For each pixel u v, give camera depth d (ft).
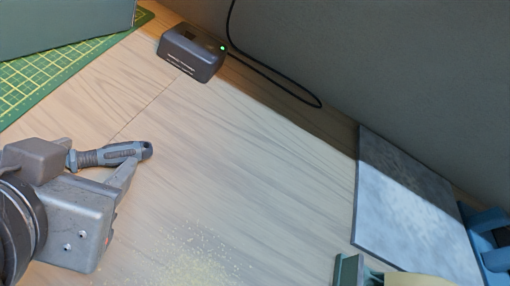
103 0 1.350
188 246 0.925
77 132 1.078
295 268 0.995
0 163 0.453
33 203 0.414
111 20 1.493
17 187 0.406
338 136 1.726
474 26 1.255
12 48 1.117
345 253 1.116
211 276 0.871
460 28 1.293
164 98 1.411
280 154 1.428
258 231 1.067
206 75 1.555
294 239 1.092
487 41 1.261
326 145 1.617
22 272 0.351
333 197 1.339
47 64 1.245
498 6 1.158
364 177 1.477
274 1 1.710
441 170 1.831
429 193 1.590
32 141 0.525
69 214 0.447
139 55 1.576
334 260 1.074
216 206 1.086
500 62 1.283
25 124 0.999
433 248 1.258
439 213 1.482
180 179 1.116
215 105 1.515
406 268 1.113
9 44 1.092
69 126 1.082
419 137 1.772
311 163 1.462
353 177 1.499
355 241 1.138
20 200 0.393
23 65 1.179
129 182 0.837
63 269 0.717
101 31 1.492
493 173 1.649
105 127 1.152
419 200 1.501
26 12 1.059
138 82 1.421
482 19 1.220
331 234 1.169
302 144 1.546
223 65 1.812
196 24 2.069
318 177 1.405
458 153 1.693
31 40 1.171
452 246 1.316
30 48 1.195
